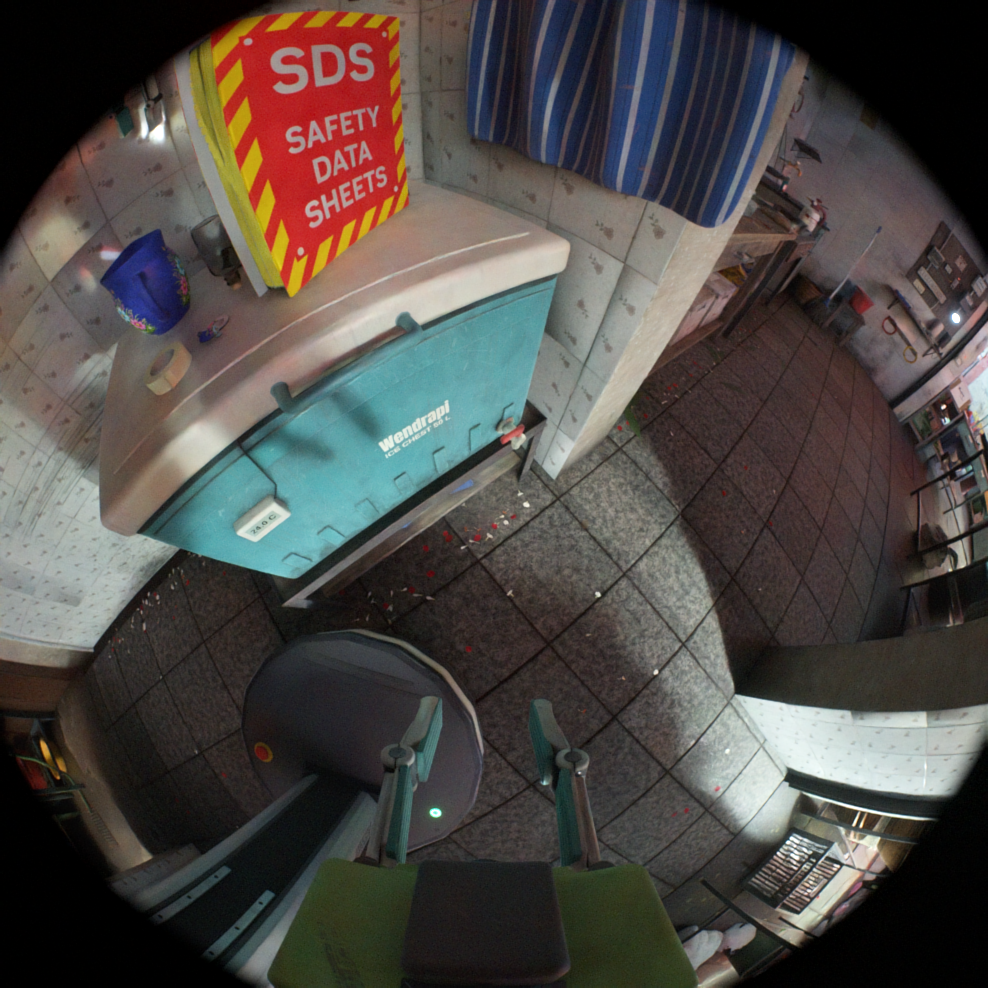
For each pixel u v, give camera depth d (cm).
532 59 12.6
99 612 57.5
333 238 24.9
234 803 51.2
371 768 45.6
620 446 103.8
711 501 98.4
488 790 64.4
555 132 23.0
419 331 25.7
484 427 58.3
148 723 54.6
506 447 65.7
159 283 17.6
